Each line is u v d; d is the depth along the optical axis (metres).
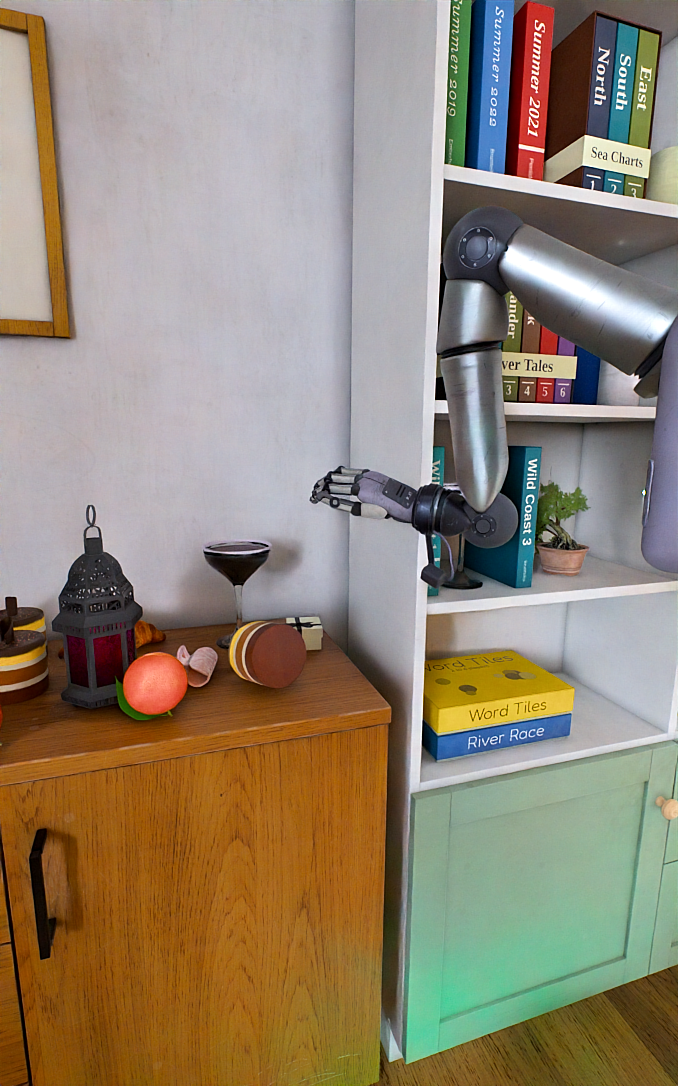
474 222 0.566
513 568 0.940
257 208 0.958
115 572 0.709
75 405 0.928
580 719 1.094
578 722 1.083
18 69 0.816
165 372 0.961
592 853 1.026
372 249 0.912
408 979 0.935
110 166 0.880
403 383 0.827
